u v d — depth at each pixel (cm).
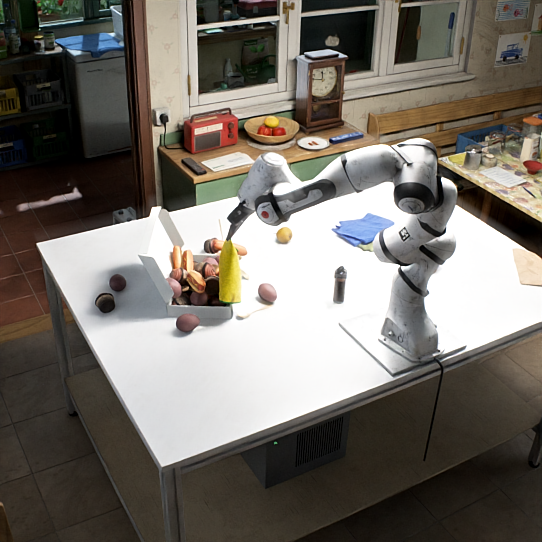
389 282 269.3
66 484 298.1
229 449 205.1
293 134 366.1
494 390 317.2
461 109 455.4
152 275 240.8
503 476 305.6
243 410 211.2
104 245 287.6
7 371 357.1
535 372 363.9
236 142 369.7
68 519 282.9
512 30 451.9
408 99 436.3
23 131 561.6
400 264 221.2
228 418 208.3
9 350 370.9
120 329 242.3
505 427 297.8
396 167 192.7
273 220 207.6
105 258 279.5
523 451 318.0
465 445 289.1
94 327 242.9
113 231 297.1
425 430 296.2
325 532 281.0
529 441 323.2
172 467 194.3
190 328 239.2
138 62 340.9
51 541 273.6
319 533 280.5
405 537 279.1
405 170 191.8
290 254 284.6
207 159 355.0
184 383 220.5
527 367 367.2
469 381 322.1
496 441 291.0
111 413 301.2
